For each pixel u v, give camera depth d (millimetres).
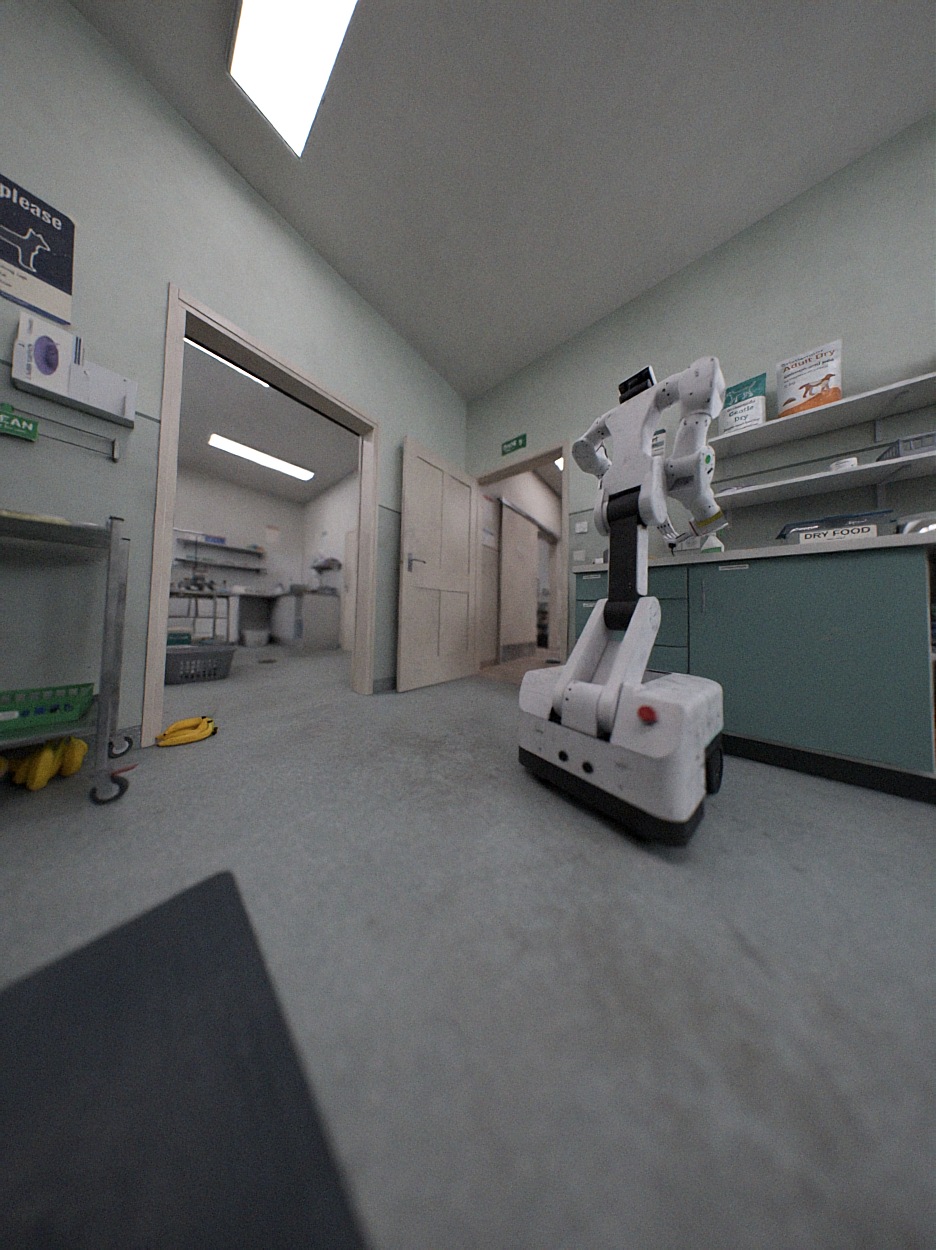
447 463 2433
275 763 1054
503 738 1314
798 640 1050
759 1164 294
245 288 1439
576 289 1889
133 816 769
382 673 2080
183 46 1104
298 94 1166
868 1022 401
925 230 1208
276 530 5288
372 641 2002
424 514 2243
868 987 440
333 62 1097
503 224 1584
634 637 898
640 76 1144
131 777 947
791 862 667
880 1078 352
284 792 885
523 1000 417
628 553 1039
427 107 1225
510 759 1122
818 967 464
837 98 1183
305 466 4251
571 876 619
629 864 652
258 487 5004
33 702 789
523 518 3818
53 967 441
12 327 937
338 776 979
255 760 1072
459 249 1696
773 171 1378
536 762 949
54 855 643
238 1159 289
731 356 1595
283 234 1578
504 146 1322
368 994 419
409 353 2304
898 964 471
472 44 1088
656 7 1015
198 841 690
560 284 1863
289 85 1147
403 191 1469
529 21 1043
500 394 2634
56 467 1002
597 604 1113
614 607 1051
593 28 1053
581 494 2109
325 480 4685
